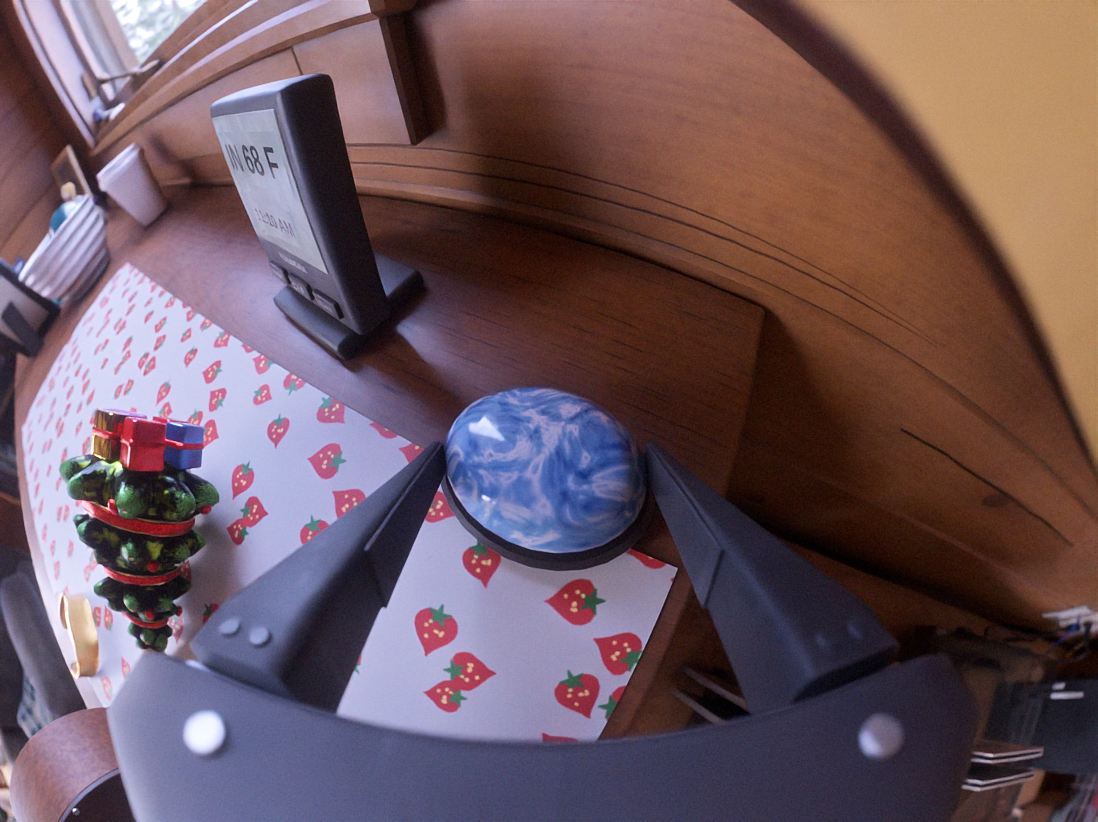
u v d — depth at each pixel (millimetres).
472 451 131
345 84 166
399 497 101
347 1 101
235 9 165
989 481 184
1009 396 128
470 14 125
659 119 146
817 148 117
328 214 127
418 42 146
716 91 121
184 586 131
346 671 60
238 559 147
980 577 287
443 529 155
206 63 142
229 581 142
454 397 184
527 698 123
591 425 133
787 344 226
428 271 225
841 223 140
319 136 103
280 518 157
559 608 139
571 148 183
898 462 246
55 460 174
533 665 129
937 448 205
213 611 134
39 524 143
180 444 128
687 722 356
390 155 236
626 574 144
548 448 127
